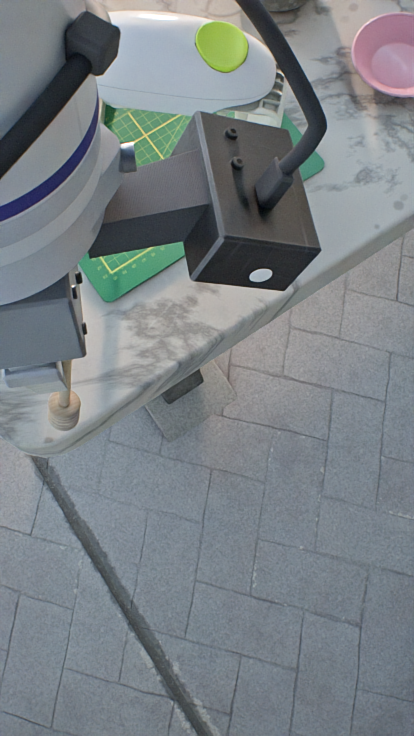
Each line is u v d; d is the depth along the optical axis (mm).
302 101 282
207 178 312
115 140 292
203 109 668
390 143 737
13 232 255
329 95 754
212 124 326
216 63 632
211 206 308
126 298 704
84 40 213
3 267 271
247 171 321
